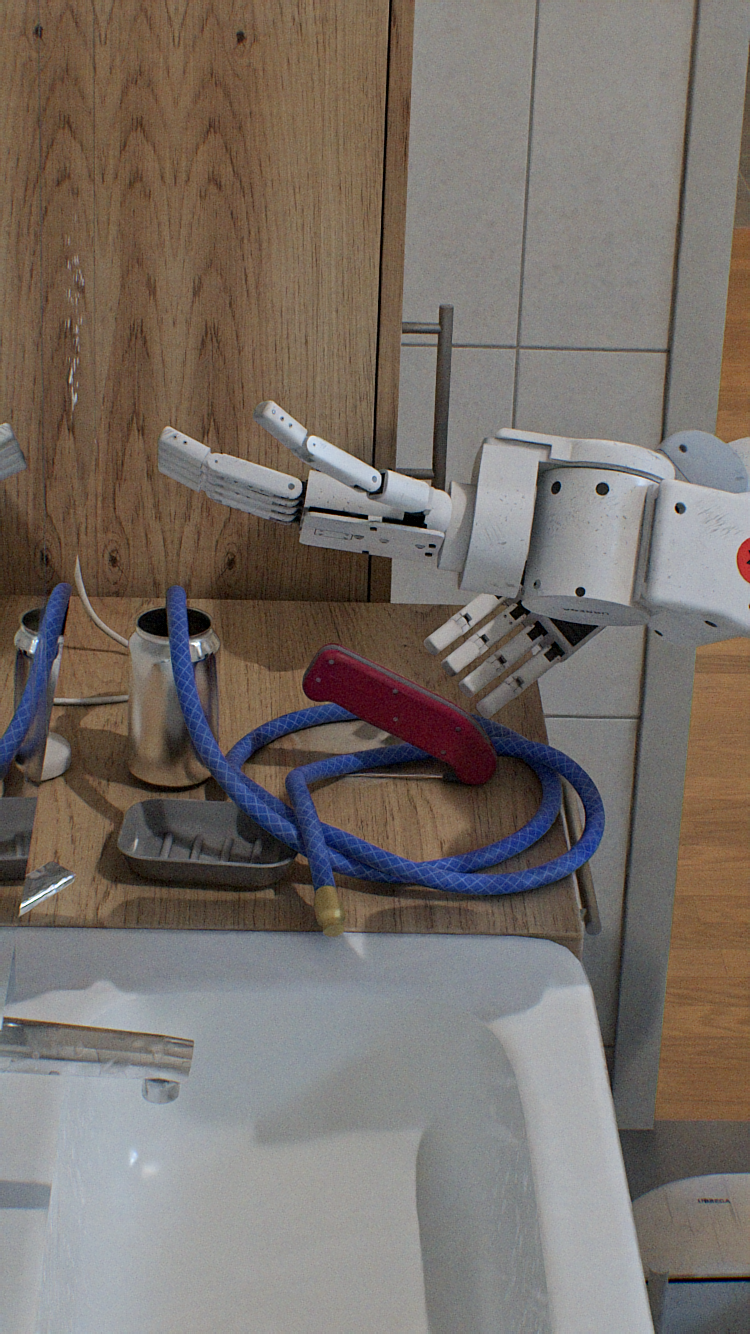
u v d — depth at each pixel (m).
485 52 2.777
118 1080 1.890
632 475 1.710
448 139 2.812
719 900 3.755
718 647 4.458
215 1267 1.836
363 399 2.407
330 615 2.427
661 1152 3.240
